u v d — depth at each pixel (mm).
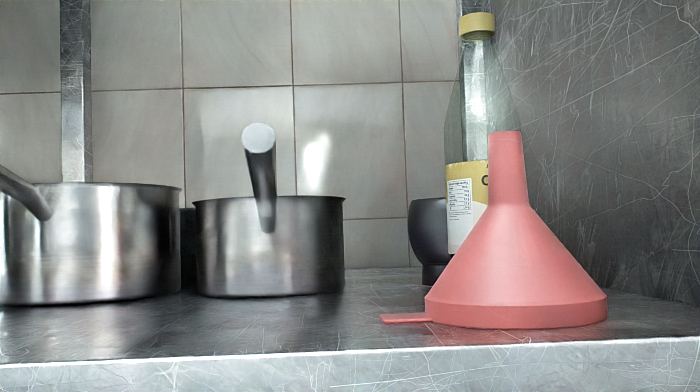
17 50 1193
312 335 370
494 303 371
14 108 1187
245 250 610
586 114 663
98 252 614
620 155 589
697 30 461
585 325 371
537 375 322
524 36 858
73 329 433
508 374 321
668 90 503
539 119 809
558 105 742
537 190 826
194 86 1199
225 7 1208
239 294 610
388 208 1197
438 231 654
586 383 322
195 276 840
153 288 653
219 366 318
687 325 358
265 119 1199
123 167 1187
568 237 724
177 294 686
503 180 416
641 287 558
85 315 515
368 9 1215
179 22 1204
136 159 1189
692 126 472
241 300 594
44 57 1194
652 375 323
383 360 320
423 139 1205
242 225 611
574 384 322
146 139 1191
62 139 1057
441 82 1212
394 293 610
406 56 1212
